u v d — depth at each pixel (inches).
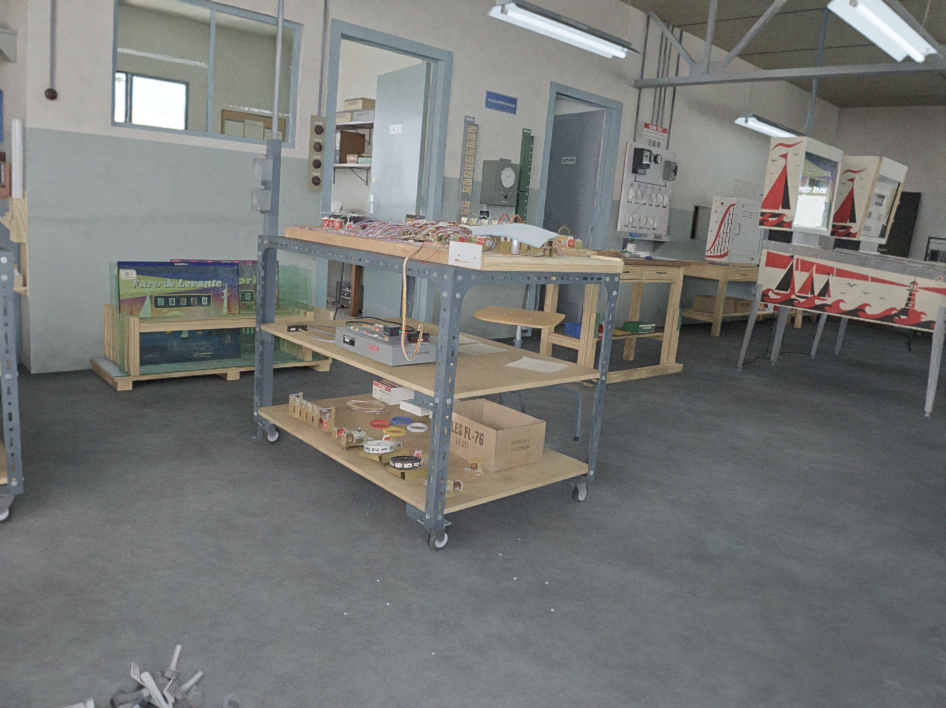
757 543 92.24
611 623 70.66
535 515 95.39
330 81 171.35
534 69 217.28
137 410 123.52
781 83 326.59
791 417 161.12
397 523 89.16
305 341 98.90
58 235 138.22
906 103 344.57
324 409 104.74
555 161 275.71
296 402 108.83
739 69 298.62
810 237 208.43
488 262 76.59
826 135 372.02
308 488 97.34
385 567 77.89
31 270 136.15
